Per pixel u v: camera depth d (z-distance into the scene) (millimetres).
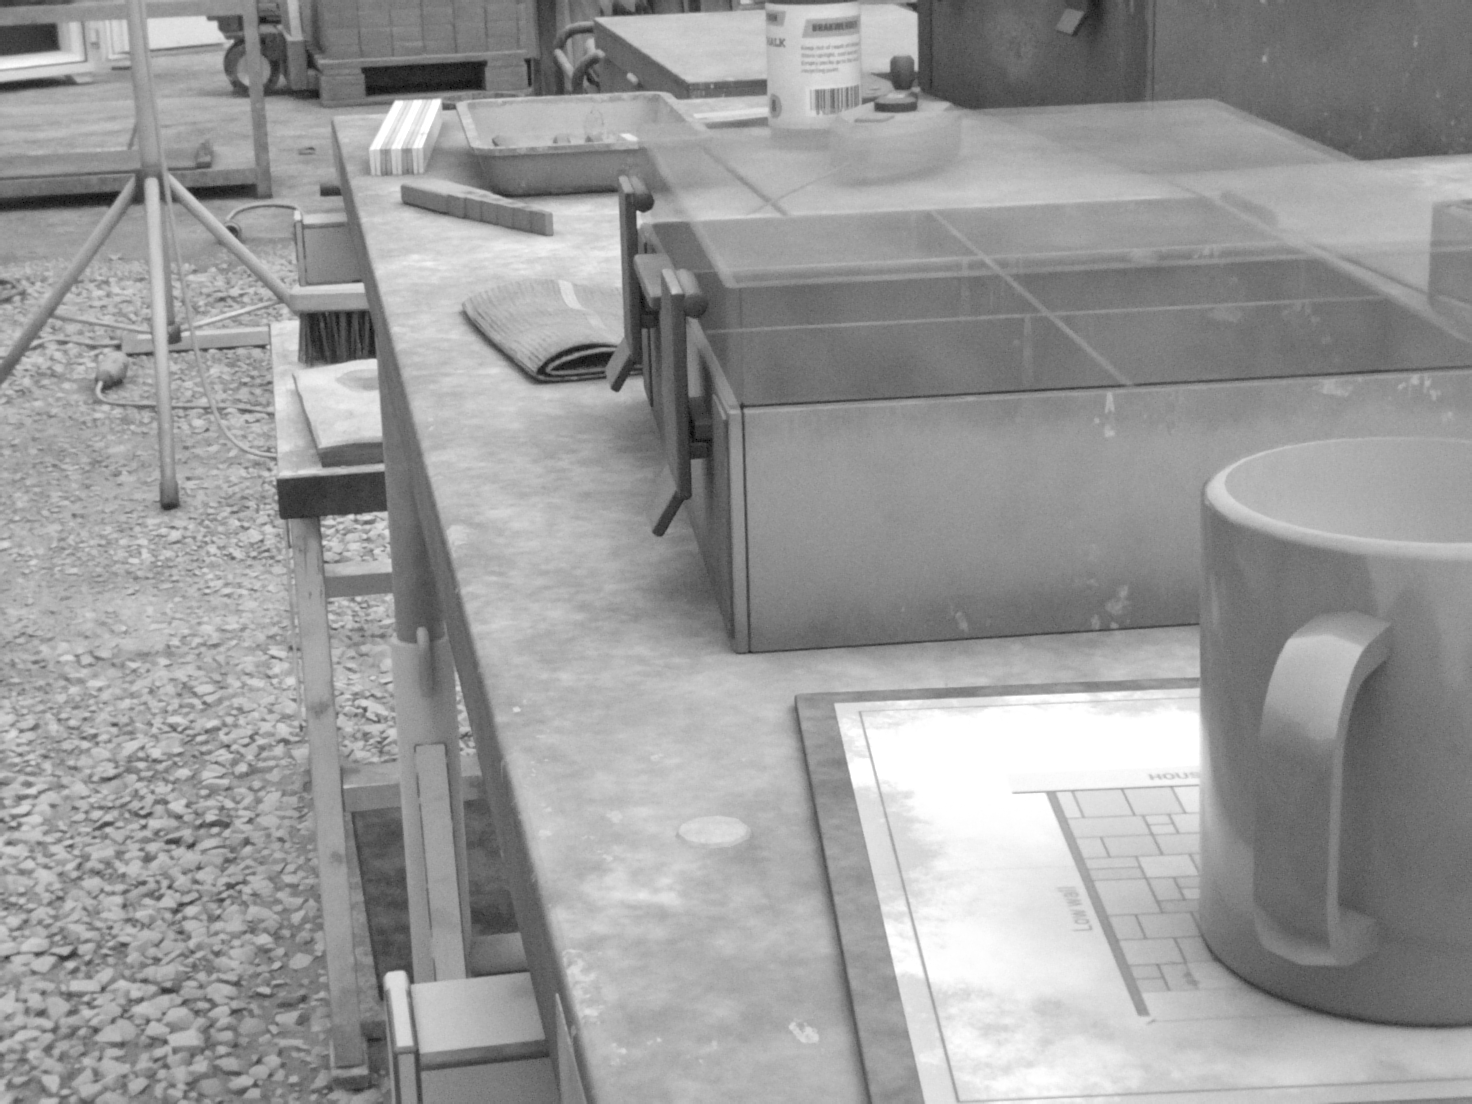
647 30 4477
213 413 3992
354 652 3127
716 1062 480
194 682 3033
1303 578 459
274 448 4096
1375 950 471
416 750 1728
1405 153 1502
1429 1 1479
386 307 1172
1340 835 469
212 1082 2106
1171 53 1451
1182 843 560
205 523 3680
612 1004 504
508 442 927
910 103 1503
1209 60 1458
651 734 643
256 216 6262
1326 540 456
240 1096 2093
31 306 5276
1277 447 515
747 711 657
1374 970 474
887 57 3962
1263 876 441
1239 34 1458
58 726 2927
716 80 3742
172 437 3796
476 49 8370
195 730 2899
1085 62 1542
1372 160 1497
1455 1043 471
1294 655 439
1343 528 524
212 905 2440
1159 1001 490
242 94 8689
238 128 7847
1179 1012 485
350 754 2807
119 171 6445
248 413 4310
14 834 2606
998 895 538
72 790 2726
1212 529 480
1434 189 1394
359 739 2861
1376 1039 473
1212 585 483
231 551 3550
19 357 4183
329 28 8242
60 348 4863
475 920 2293
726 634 716
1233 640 478
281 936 2376
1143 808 580
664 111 1623
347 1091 2080
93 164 6549
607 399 986
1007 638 705
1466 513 519
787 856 569
